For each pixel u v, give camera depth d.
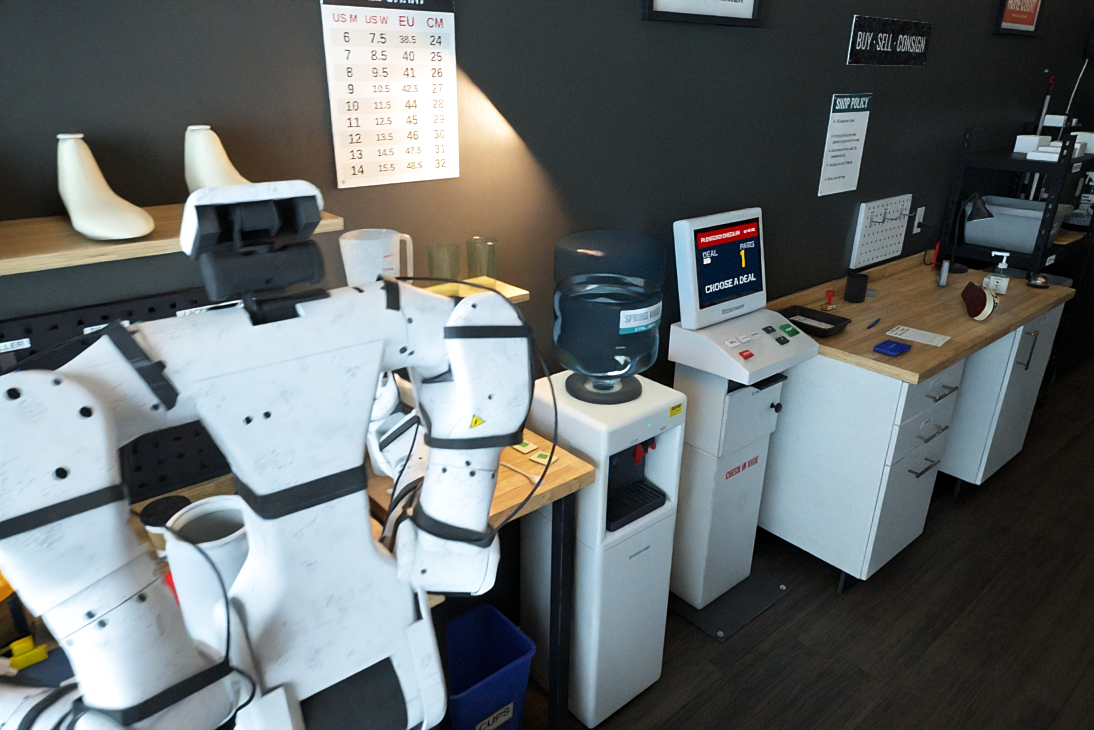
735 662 2.325
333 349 0.743
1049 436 3.798
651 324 1.737
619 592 1.938
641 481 2.048
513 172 1.791
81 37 1.160
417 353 0.815
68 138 1.125
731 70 2.208
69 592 0.581
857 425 2.425
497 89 1.691
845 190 2.856
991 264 4.147
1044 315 3.020
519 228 1.856
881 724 2.110
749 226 2.308
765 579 2.687
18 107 1.135
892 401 2.312
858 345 2.452
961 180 3.442
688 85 2.105
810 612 2.543
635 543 1.918
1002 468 3.485
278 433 0.723
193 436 1.448
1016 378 3.027
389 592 0.841
